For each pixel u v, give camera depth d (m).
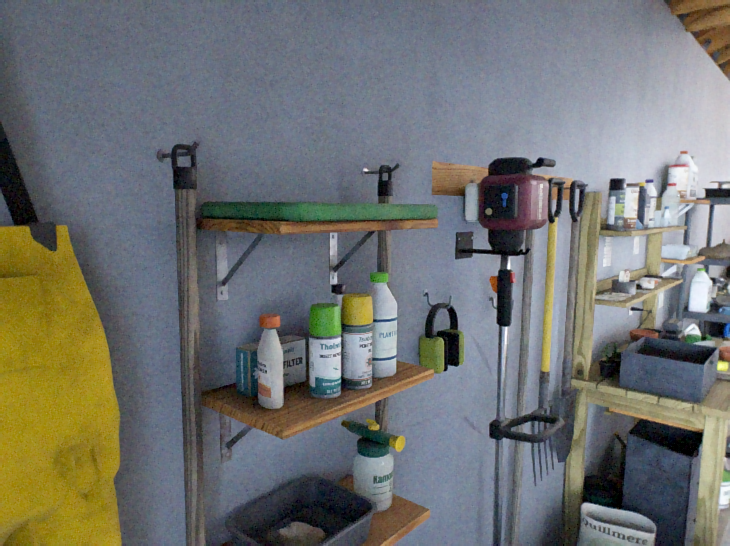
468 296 1.685
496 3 1.650
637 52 2.771
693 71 3.794
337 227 0.870
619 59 2.567
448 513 1.715
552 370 2.281
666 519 2.280
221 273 0.986
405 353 1.455
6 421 0.664
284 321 1.117
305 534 1.015
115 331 0.851
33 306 0.675
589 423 2.733
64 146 0.770
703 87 4.104
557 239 2.190
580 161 2.304
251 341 1.056
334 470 1.279
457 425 1.707
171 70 0.881
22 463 0.678
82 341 0.727
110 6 0.800
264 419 0.856
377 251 1.248
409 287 1.441
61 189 0.773
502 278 1.544
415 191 1.422
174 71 0.885
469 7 1.538
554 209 2.138
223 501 1.041
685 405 2.117
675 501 2.251
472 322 1.719
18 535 0.681
